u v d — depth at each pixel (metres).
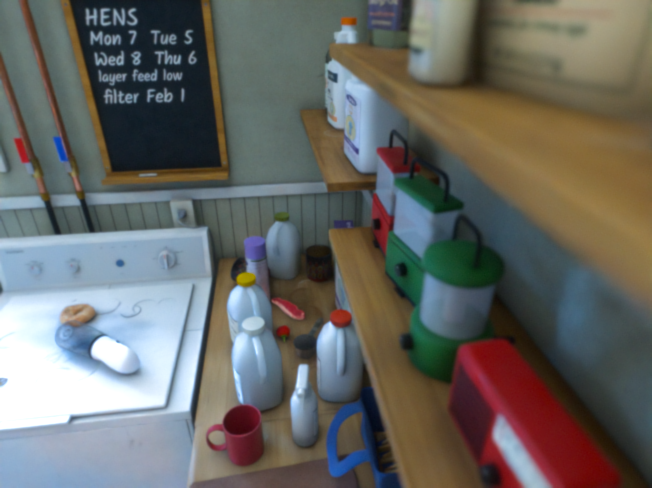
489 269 0.465
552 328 0.551
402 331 0.606
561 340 0.534
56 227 1.480
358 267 0.751
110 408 1.018
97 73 1.304
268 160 1.511
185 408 1.037
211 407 1.058
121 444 1.056
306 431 0.936
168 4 1.243
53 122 1.360
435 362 0.515
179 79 1.341
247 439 0.886
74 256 1.441
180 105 1.378
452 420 0.478
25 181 1.436
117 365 1.071
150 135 1.410
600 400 0.475
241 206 1.574
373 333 0.602
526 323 0.608
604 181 0.170
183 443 1.083
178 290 1.430
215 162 1.481
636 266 0.133
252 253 1.303
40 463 1.051
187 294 1.411
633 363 0.427
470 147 0.238
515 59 0.322
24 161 1.323
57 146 1.315
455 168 0.807
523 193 0.191
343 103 1.155
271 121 1.448
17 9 1.208
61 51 1.271
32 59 1.271
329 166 0.935
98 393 1.056
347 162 0.958
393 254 0.688
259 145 1.481
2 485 1.070
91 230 1.501
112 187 1.484
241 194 1.543
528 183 0.187
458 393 0.448
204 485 0.873
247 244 1.300
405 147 0.684
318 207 1.617
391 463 0.929
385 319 0.629
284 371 1.160
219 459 0.938
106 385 1.078
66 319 1.256
